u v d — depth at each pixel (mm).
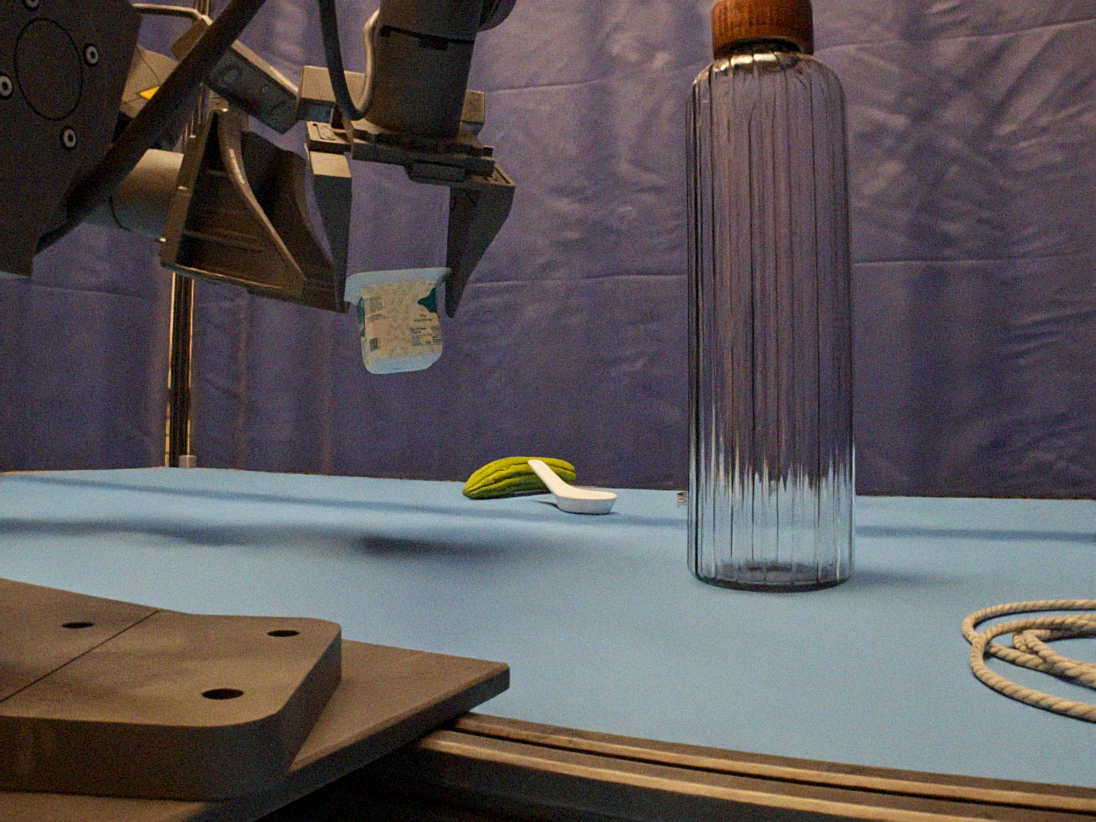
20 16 156
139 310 1298
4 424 1113
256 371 1302
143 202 575
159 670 141
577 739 161
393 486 1056
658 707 245
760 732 223
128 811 110
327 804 167
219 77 555
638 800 142
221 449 1341
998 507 793
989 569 461
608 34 1112
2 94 152
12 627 163
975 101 942
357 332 1239
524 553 538
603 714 239
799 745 212
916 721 226
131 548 516
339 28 1290
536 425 1114
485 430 1137
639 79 1096
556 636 329
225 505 788
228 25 190
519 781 151
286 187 622
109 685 131
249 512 736
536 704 248
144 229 590
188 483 1030
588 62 1130
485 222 538
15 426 1138
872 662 287
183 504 786
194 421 1355
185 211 534
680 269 1072
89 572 431
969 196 939
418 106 520
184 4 1380
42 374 1173
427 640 320
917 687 257
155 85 610
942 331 940
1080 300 881
